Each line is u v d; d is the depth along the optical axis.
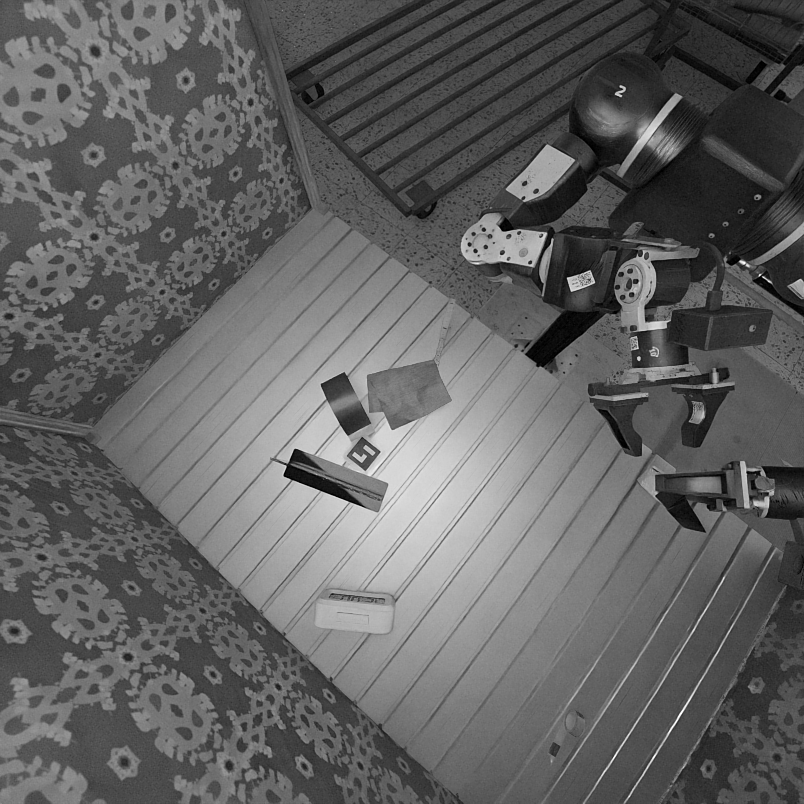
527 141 1.878
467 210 1.781
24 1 0.318
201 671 0.452
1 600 0.340
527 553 0.681
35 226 0.449
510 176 1.827
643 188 0.440
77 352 0.612
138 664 0.395
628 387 0.403
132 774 0.298
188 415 0.744
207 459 0.724
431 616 0.658
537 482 0.710
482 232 0.495
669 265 0.379
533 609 0.659
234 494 0.708
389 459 0.734
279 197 0.755
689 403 0.432
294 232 0.840
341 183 1.822
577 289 0.439
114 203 0.509
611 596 0.662
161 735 0.346
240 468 0.720
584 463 0.718
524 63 2.009
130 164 0.493
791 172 0.343
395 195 1.580
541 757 0.604
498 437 0.731
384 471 0.717
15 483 0.481
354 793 0.453
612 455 0.721
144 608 0.471
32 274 0.481
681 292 0.385
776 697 0.553
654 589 0.664
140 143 0.486
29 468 0.527
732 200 0.379
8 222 0.423
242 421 0.741
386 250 1.732
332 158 1.859
